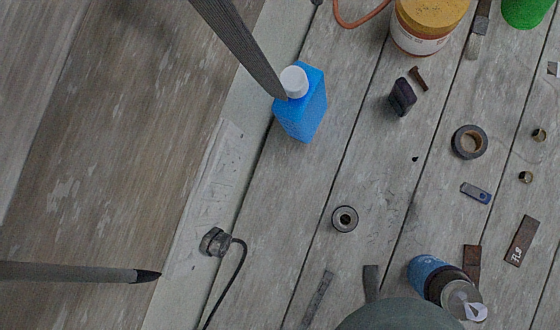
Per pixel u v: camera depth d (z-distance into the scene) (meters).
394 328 0.212
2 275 0.081
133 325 0.255
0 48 0.058
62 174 0.143
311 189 0.517
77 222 0.162
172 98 0.204
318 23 0.527
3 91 0.061
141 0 0.151
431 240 0.513
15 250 0.132
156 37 0.170
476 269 0.505
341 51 0.525
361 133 0.520
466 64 0.524
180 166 0.244
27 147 0.069
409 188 0.516
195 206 0.312
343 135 0.520
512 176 0.517
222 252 0.364
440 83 0.523
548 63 0.521
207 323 0.503
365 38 0.526
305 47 0.526
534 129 0.520
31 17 0.061
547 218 0.514
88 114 0.145
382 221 0.515
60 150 0.138
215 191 0.341
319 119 0.497
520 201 0.515
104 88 0.149
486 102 0.522
